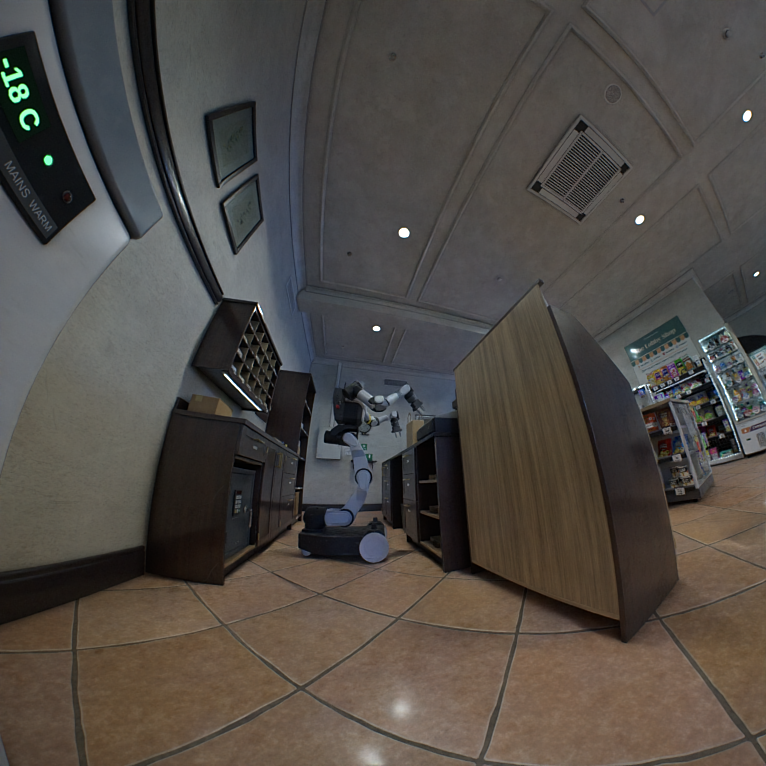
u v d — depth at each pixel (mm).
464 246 2721
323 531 1406
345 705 227
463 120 1463
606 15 577
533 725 179
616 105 1213
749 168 1281
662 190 1882
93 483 310
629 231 2464
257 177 1100
